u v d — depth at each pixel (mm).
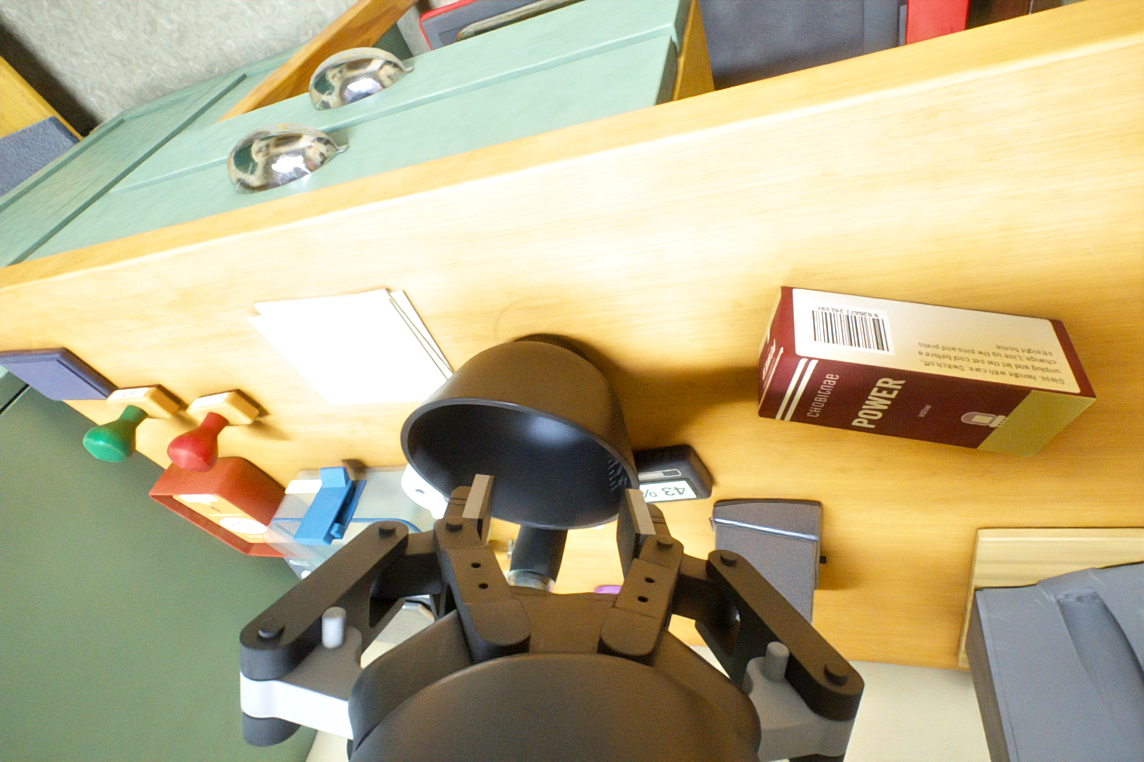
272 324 358
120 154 983
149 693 599
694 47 387
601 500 328
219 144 503
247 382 429
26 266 414
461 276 304
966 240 234
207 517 583
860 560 457
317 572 146
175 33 1155
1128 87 184
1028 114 195
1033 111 194
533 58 375
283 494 565
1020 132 200
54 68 1271
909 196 225
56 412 543
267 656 119
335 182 346
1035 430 246
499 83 365
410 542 174
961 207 224
